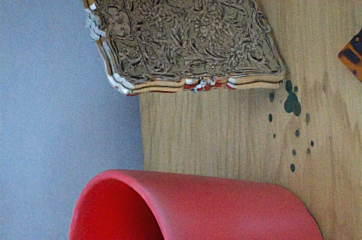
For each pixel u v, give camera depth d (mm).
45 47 529
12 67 516
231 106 461
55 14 533
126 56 370
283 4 420
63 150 534
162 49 383
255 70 405
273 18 427
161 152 524
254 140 445
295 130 417
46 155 527
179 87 380
